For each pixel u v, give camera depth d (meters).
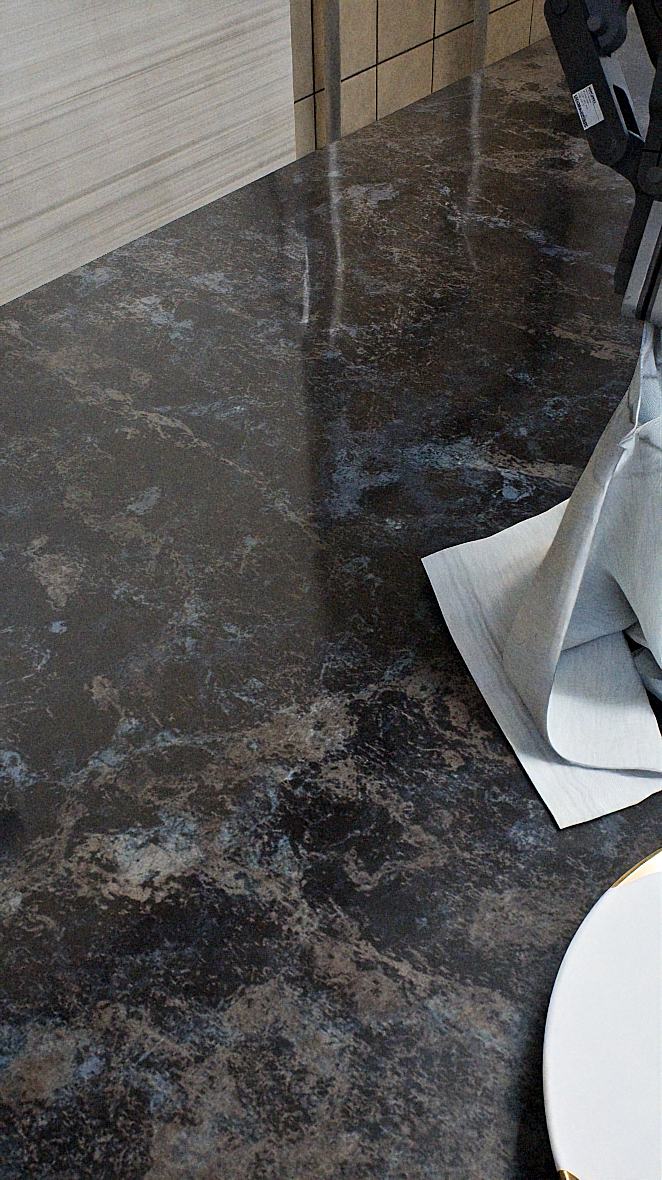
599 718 0.460
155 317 0.713
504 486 0.582
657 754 0.444
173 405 0.641
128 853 0.426
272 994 0.384
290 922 0.404
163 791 0.446
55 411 0.639
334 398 0.643
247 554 0.548
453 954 0.393
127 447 0.613
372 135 0.915
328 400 0.642
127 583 0.534
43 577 0.539
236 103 1.024
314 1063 0.367
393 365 0.667
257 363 0.671
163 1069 0.366
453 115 0.942
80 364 0.675
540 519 0.543
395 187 0.843
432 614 0.515
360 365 0.667
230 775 0.451
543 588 0.445
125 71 0.914
